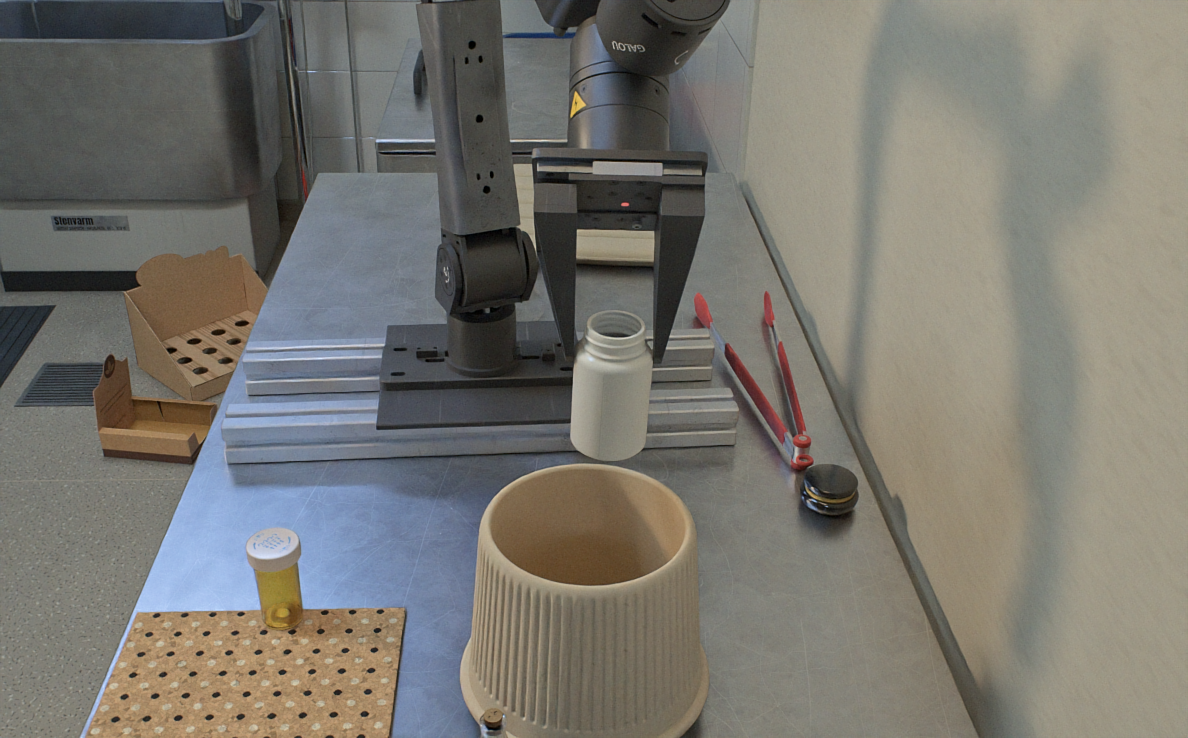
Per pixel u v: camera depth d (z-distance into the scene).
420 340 1.177
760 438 1.117
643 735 0.751
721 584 0.933
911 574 1.005
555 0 0.729
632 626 0.712
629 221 0.737
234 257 2.996
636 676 0.729
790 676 0.847
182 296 2.925
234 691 0.819
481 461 1.076
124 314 3.148
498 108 1.003
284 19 3.077
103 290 3.265
